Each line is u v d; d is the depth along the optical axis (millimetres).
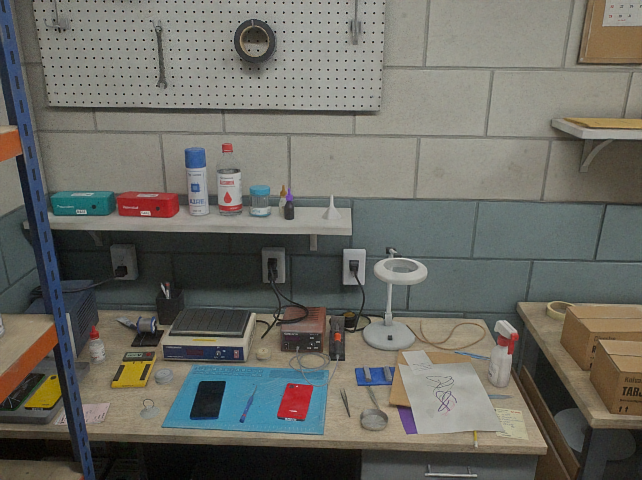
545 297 1809
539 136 1623
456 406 1372
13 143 860
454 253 1764
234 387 1461
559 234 1729
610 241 1731
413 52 1551
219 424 1321
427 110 1607
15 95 859
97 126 1658
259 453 1537
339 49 1533
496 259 1771
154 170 1701
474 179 1675
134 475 1587
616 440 1659
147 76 1578
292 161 1676
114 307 1880
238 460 1511
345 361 1590
